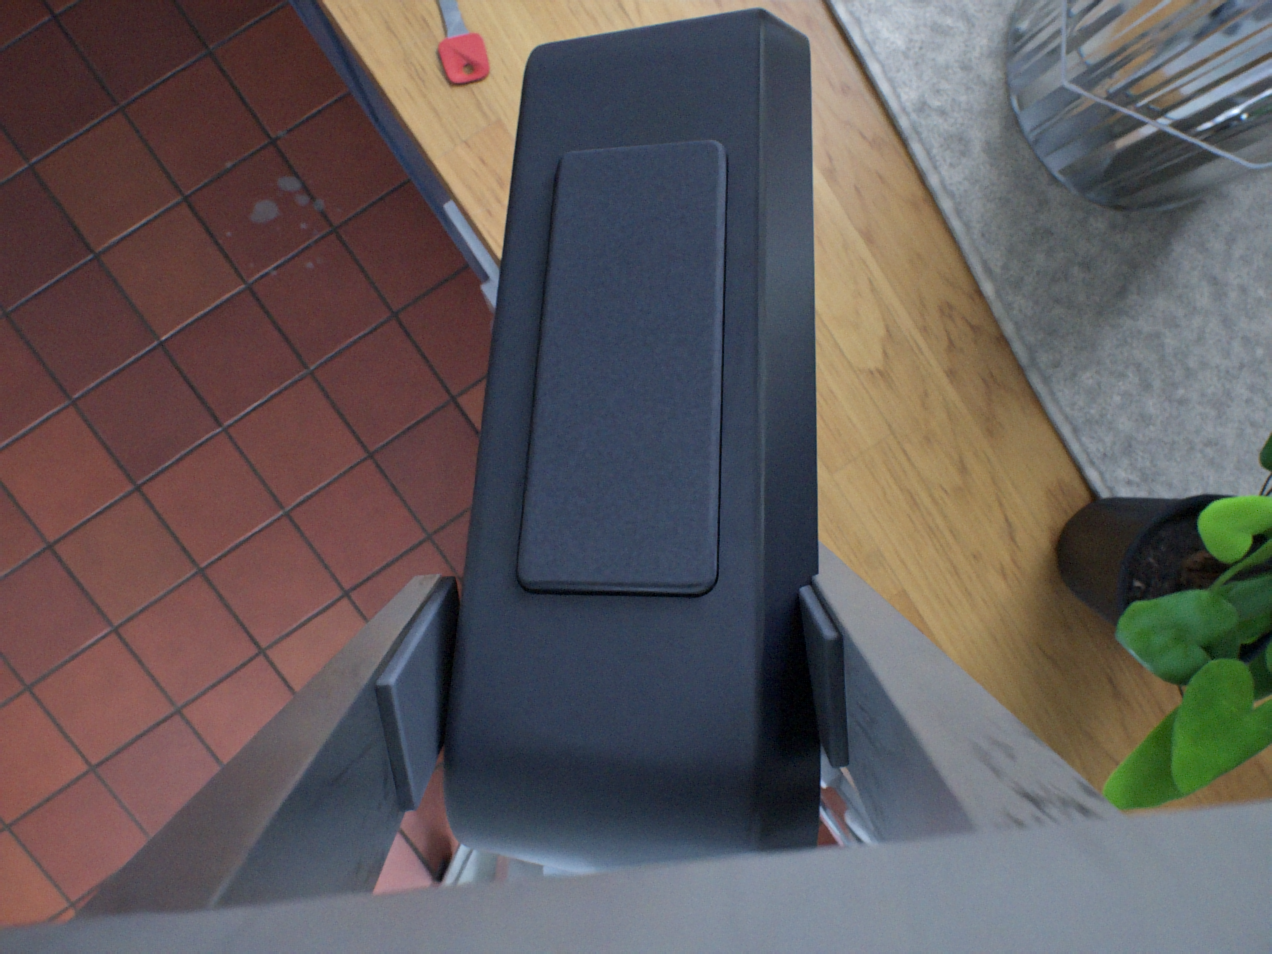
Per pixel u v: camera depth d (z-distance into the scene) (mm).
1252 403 460
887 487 441
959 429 444
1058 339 443
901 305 436
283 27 1228
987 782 55
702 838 89
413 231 1268
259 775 66
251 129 1231
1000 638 454
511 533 101
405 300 1273
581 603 97
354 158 1251
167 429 1242
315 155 1244
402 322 1276
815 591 95
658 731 91
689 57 119
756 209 109
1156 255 447
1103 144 394
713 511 95
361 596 1291
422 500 1294
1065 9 378
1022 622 455
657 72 119
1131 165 396
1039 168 436
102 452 1233
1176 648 331
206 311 1241
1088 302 444
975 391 444
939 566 447
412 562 1297
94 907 52
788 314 106
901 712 65
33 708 1243
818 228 428
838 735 85
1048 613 457
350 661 87
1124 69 357
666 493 97
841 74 425
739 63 117
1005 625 454
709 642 93
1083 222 441
